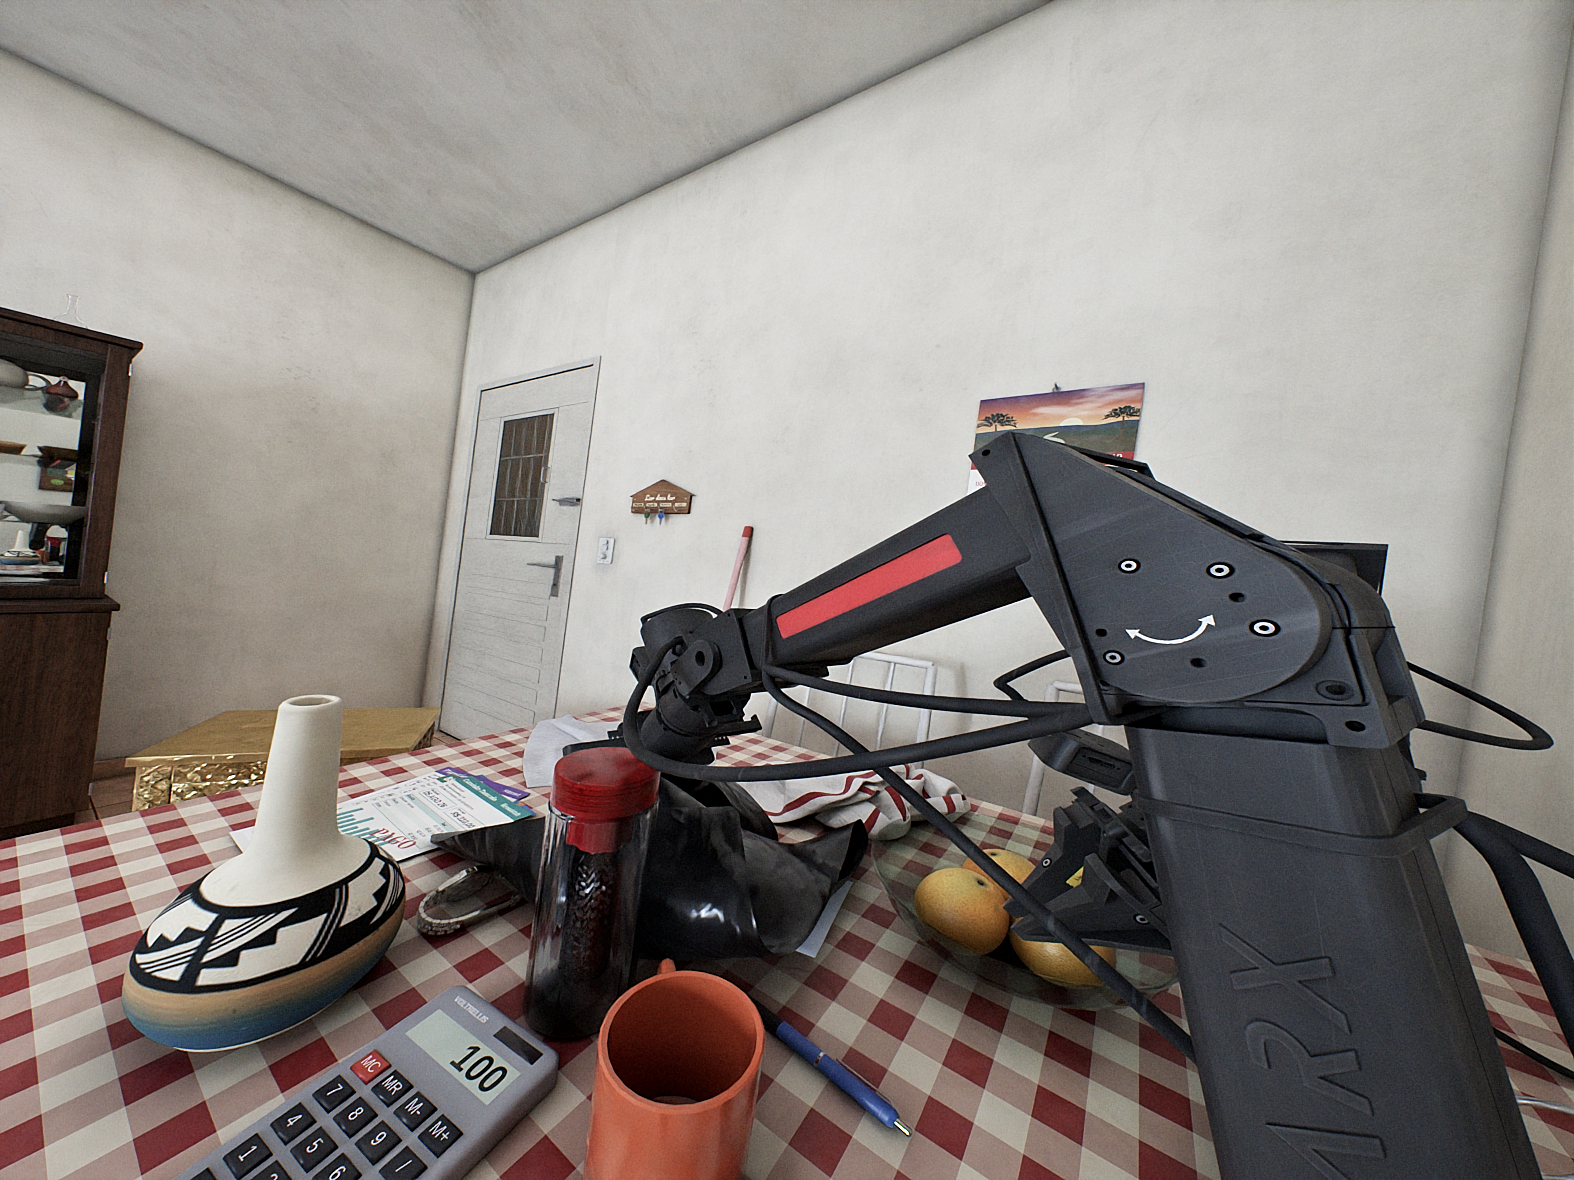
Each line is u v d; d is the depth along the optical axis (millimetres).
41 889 435
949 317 1275
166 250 1799
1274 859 128
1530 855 132
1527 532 727
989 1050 350
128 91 1632
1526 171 800
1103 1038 366
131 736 1863
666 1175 226
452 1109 277
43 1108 275
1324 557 432
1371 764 123
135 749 1874
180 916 317
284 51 1456
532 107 1581
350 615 2340
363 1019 339
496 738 849
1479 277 819
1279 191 955
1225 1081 131
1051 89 1180
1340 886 119
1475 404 813
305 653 2228
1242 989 131
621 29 1326
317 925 327
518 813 608
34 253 1594
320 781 353
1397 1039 111
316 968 321
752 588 1547
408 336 2394
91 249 1676
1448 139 846
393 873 385
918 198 1338
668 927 384
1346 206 906
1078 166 1140
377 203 2091
